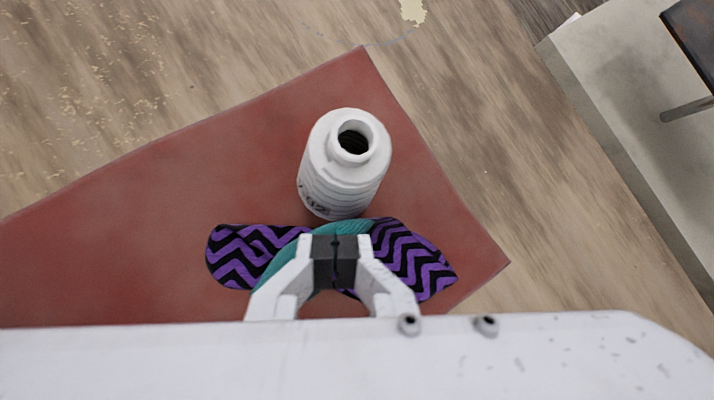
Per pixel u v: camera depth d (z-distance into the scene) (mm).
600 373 59
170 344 56
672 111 295
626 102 300
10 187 186
